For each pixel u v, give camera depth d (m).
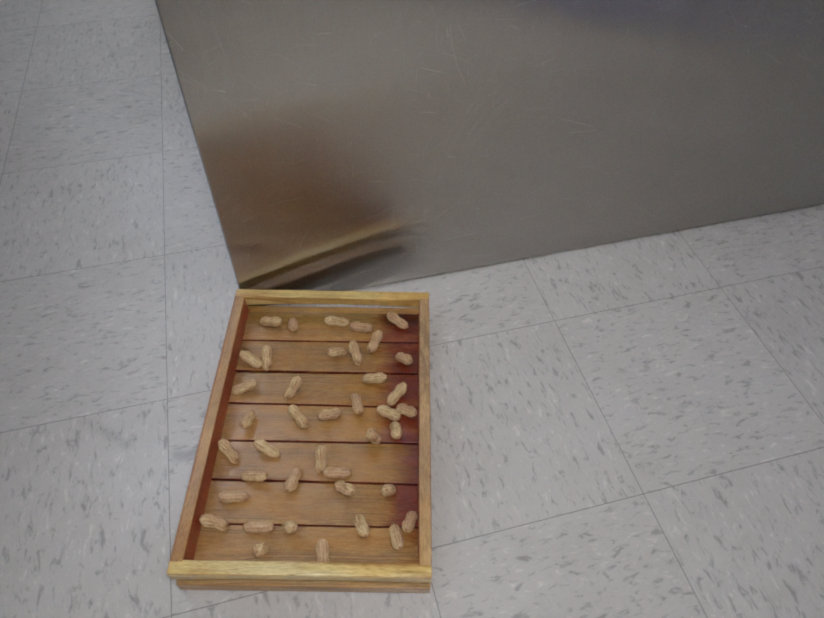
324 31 0.729
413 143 0.878
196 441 0.894
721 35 0.873
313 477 0.837
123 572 0.779
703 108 0.965
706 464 0.882
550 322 1.039
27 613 0.748
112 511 0.828
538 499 0.846
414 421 0.892
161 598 0.761
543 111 0.893
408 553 0.776
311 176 0.876
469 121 0.874
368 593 0.768
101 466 0.868
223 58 0.723
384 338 0.985
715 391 0.958
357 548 0.779
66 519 0.820
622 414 0.931
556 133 0.929
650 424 0.921
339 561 0.769
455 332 1.023
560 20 0.794
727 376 0.976
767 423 0.924
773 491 0.858
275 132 0.811
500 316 1.046
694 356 0.999
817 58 0.948
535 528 0.821
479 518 0.829
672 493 0.854
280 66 0.747
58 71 1.504
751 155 1.072
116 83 1.474
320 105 0.798
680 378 0.972
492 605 0.761
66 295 1.062
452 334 1.020
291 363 0.952
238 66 0.734
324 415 0.870
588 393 0.953
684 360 0.994
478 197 0.986
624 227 1.130
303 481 0.837
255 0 0.685
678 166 1.047
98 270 1.099
